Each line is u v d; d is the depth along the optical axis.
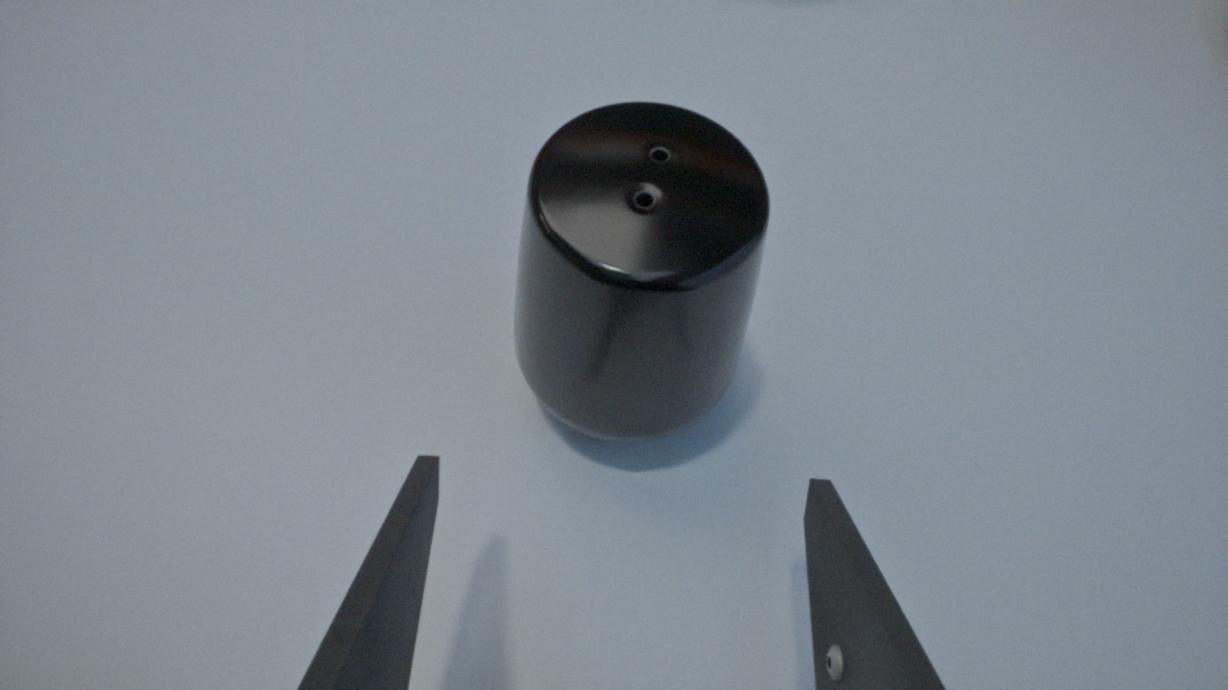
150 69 0.297
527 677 0.204
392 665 0.139
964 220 0.296
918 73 0.334
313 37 0.313
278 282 0.256
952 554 0.231
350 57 0.309
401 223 0.272
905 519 0.235
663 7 0.341
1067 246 0.294
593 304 0.170
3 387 0.230
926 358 0.264
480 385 0.244
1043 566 0.232
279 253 0.262
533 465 0.233
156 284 0.252
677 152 0.177
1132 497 0.245
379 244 0.267
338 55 0.309
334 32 0.315
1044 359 0.268
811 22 0.345
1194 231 0.303
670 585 0.219
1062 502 0.242
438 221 0.274
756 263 0.178
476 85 0.308
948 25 0.352
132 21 0.309
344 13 0.321
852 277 0.278
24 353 0.236
